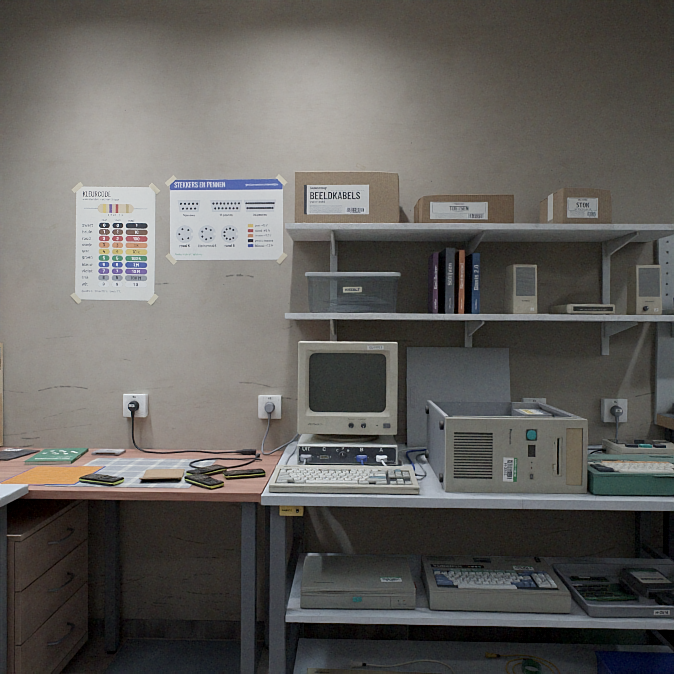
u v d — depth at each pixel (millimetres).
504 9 2200
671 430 2128
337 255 2228
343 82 2218
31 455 2127
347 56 2217
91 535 2266
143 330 2250
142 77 2237
